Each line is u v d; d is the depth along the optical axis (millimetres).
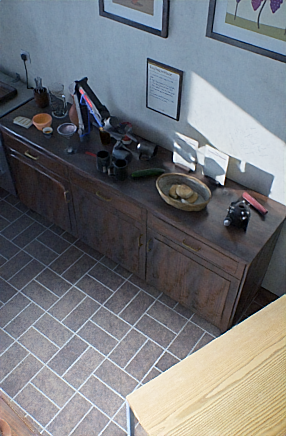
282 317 1880
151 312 3009
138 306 3039
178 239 2484
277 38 1957
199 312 2826
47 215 3357
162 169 2633
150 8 2273
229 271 2375
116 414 2552
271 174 2437
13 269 3237
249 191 2553
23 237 3445
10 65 3359
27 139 2856
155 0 2226
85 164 2696
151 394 1652
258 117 2271
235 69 2189
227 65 2203
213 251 2351
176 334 2900
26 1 2830
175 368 1721
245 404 1631
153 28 2327
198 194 2519
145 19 2333
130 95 2752
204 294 2654
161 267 2776
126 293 3109
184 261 2576
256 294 3117
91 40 2679
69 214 3132
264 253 2505
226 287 2471
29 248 3371
